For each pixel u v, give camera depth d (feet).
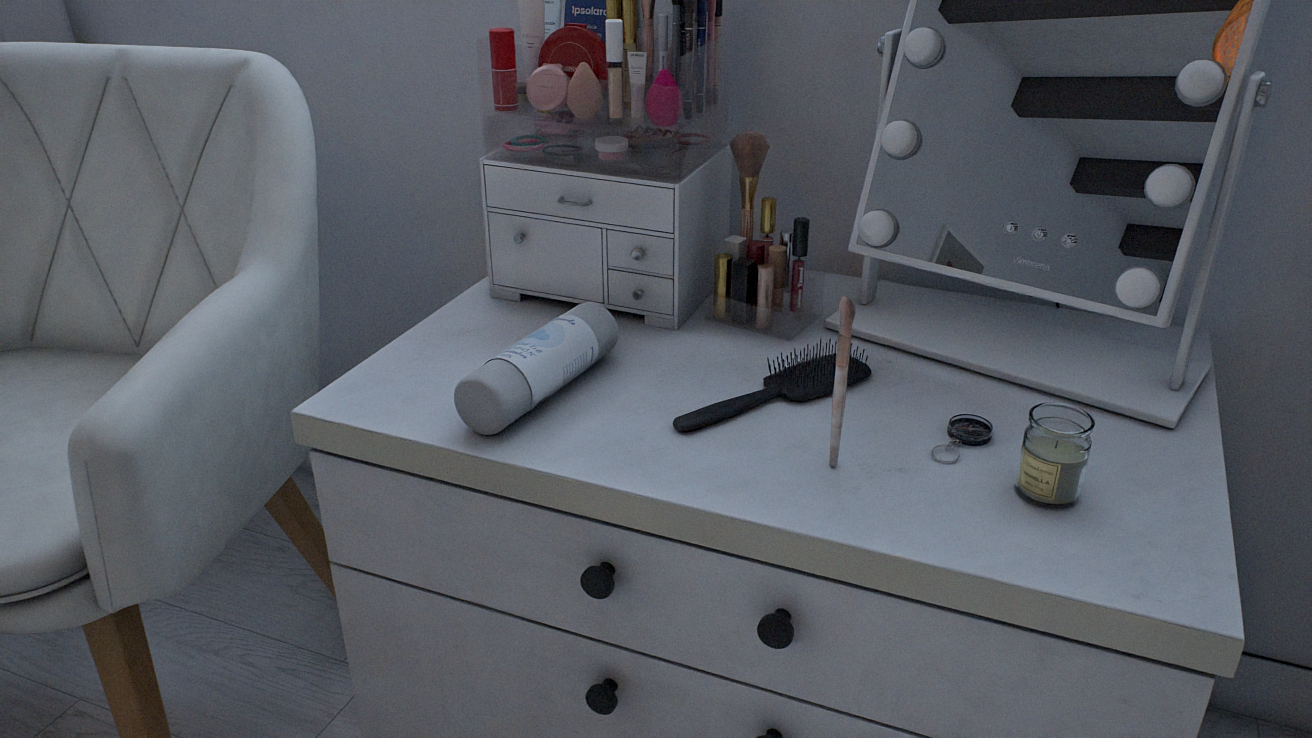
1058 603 2.531
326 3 4.795
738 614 2.971
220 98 3.982
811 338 3.764
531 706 3.502
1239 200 3.699
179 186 4.078
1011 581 2.565
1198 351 3.679
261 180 3.684
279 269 3.562
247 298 3.389
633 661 3.219
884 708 2.914
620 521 2.960
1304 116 3.513
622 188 3.651
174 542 3.106
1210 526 2.767
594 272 3.846
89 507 2.876
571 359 3.333
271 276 3.533
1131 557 2.650
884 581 2.700
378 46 4.788
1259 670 4.408
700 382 3.468
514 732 3.598
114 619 3.385
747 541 2.816
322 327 5.701
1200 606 2.485
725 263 3.786
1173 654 2.471
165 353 3.072
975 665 2.732
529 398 3.173
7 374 4.060
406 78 4.805
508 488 3.073
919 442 3.137
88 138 4.111
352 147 5.094
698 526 2.858
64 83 4.057
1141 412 3.229
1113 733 2.659
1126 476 2.977
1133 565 2.621
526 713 3.528
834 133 4.151
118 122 4.054
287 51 4.995
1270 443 4.023
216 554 3.396
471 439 3.146
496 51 3.653
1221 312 3.884
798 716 3.053
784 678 3.010
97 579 3.011
